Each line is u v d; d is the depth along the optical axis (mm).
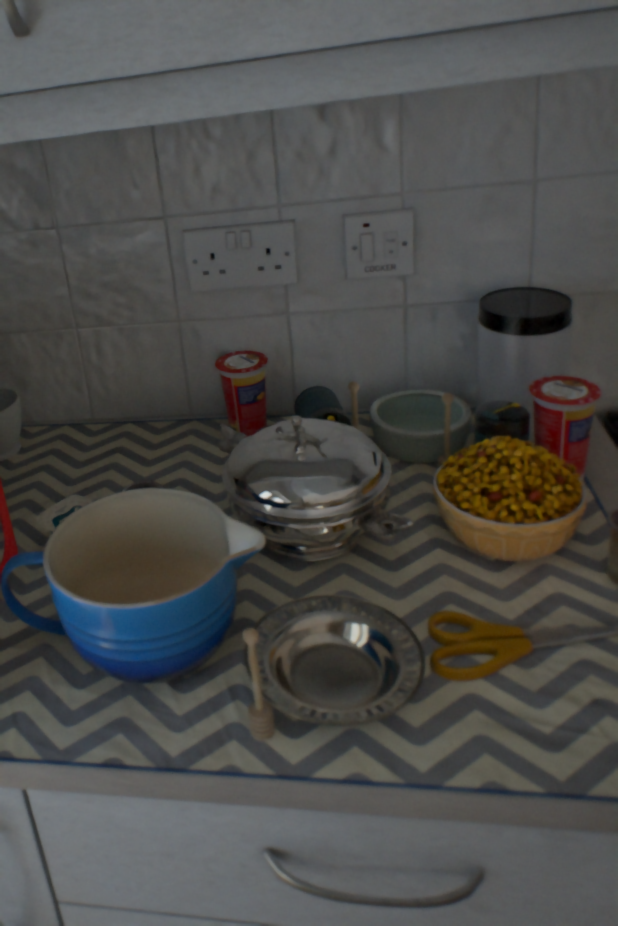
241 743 686
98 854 770
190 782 675
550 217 1001
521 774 623
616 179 969
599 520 869
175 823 730
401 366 1118
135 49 717
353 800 647
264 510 841
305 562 881
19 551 978
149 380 1204
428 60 692
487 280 1047
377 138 1003
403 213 1025
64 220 1127
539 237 1013
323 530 828
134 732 713
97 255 1139
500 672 711
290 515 827
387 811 645
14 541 884
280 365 1153
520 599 785
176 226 1099
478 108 967
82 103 764
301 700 687
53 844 777
